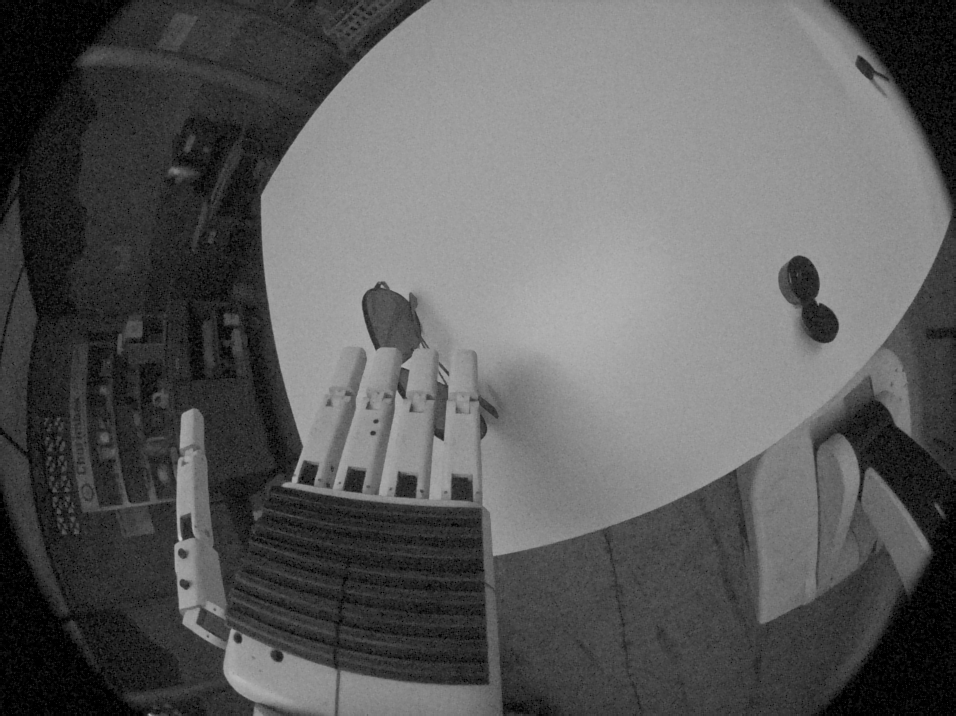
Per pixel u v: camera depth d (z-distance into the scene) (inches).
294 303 15.41
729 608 22.16
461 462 4.55
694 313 6.26
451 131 9.84
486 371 9.22
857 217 2.85
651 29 5.34
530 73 8.07
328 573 2.54
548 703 34.95
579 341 7.82
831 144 2.78
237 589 1.97
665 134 6.13
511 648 40.31
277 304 16.76
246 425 62.79
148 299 77.85
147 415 70.75
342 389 5.68
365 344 12.00
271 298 17.36
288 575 2.33
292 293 15.59
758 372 5.35
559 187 7.92
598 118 7.09
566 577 36.17
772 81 3.42
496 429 9.07
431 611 2.34
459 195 9.65
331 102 15.29
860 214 2.74
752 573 15.64
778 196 4.57
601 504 7.43
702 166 5.72
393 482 4.18
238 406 63.21
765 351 5.24
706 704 16.13
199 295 99.70
